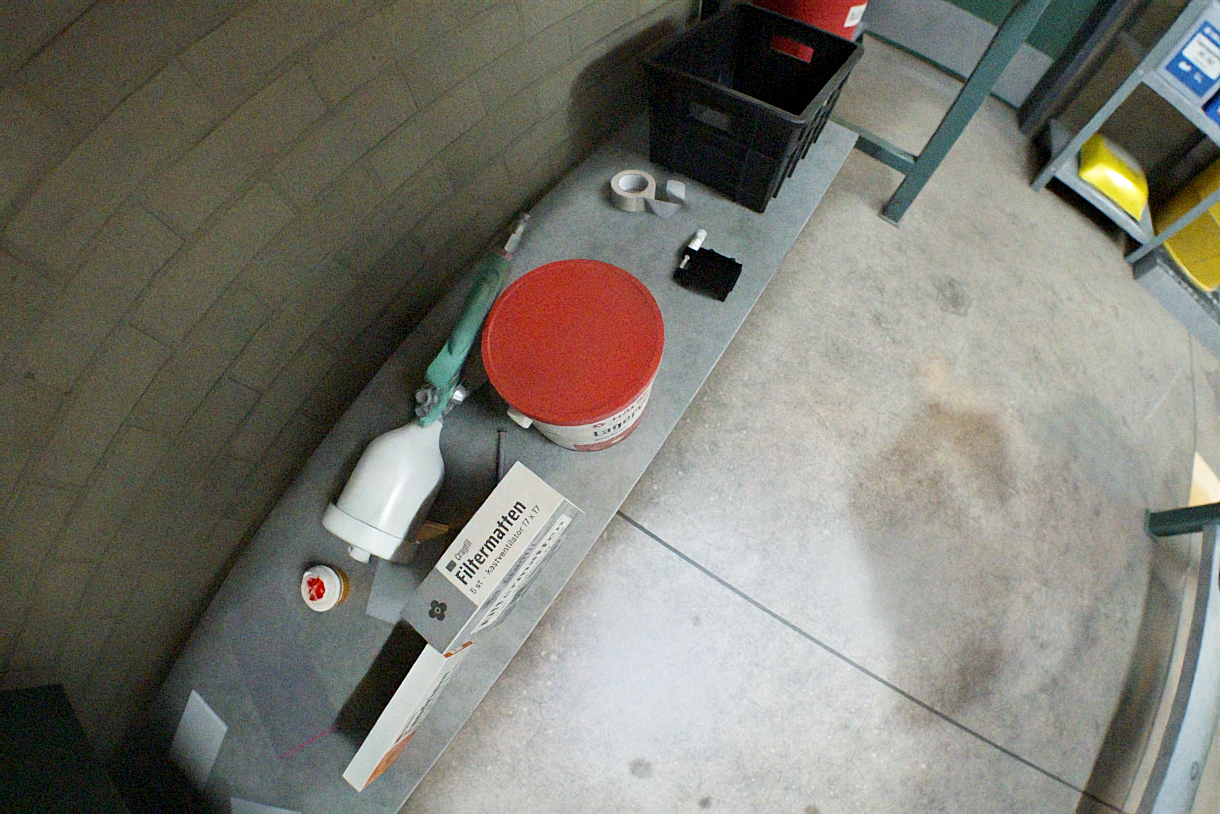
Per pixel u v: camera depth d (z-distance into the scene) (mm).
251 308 423
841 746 584
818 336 853
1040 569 666
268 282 427
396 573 531
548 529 404
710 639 660
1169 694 526
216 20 222
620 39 694
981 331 859
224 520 519
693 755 592
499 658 494
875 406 798
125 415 326
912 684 613
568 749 598
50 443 252
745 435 782
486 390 623
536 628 670
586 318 445
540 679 640
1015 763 535
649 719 616
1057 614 631
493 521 373
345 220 478
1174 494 694
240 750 427
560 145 763
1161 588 618
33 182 163
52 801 156
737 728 606
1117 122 892
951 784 538
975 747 558
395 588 524
